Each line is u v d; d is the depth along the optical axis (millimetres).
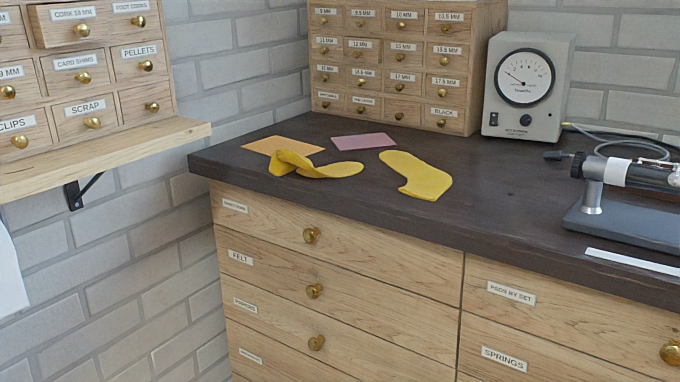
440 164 1050
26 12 727
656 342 737
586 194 799
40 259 989
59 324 1048
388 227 894
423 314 952
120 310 1152
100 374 1148
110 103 847
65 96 789
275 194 1023
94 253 1074
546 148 1119
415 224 861
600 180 782
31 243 971
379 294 996
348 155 1109
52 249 1003
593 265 719
